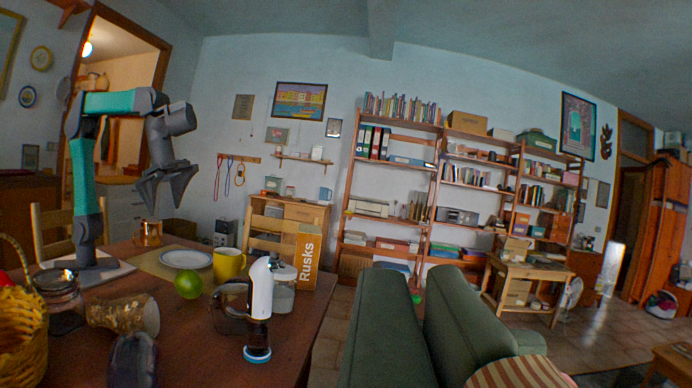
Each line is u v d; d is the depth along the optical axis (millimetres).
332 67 2974
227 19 2657
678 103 1640
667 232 2254
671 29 902
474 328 434
